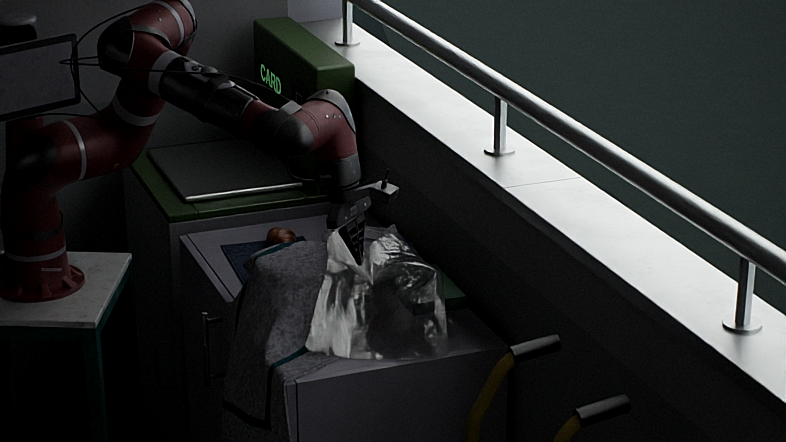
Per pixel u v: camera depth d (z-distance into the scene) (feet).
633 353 8.846
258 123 9.793
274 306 10.397
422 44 11.618
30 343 14.077
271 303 10.420
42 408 14.329
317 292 10.394
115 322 14.312
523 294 10.118
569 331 9.568
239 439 10.438
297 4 13.932
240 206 12.395
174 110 13.847
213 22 13.707
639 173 8.917
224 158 13.267
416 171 11.565
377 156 12.289
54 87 11.326
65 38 11.274
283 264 10.612
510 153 10.699
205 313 11.078
